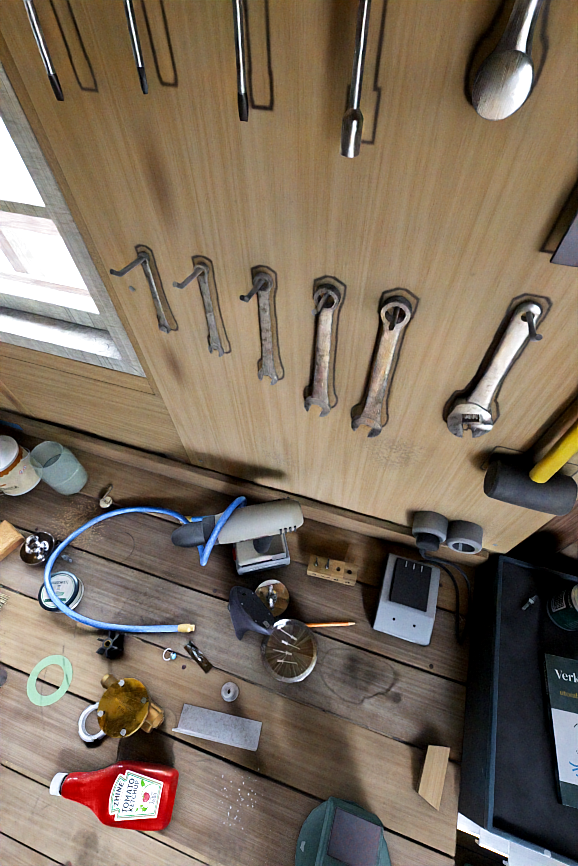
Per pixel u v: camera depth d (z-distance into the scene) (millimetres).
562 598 743
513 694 723
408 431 602
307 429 682
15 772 1413
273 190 379
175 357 635
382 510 835
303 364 556
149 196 424
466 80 277
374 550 930
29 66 358
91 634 845
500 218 338
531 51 239
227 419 737
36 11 323
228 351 583
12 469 958
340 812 619
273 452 782
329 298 456
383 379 509
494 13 249
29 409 1031
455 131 301
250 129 343
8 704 780
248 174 374
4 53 370
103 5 307
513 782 657
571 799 636
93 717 766
